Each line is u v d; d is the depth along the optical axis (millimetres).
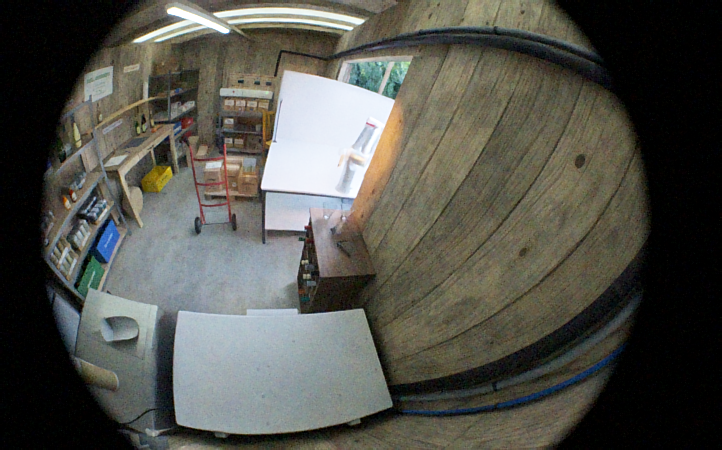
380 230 1008
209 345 543
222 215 2069
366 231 1158
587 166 165
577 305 174
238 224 2072
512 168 370
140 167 1714
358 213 1279
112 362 191
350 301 1253
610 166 103
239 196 2417
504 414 210
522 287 329
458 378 390
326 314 832
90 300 255
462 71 468
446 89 557
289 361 624
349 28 1865
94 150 670
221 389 438
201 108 2652
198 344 524
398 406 667
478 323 434
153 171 1950
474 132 476
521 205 351
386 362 834
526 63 239
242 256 1796
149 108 1489
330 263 967
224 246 1796
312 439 474
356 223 1270
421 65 664
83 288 458
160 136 1580
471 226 504
